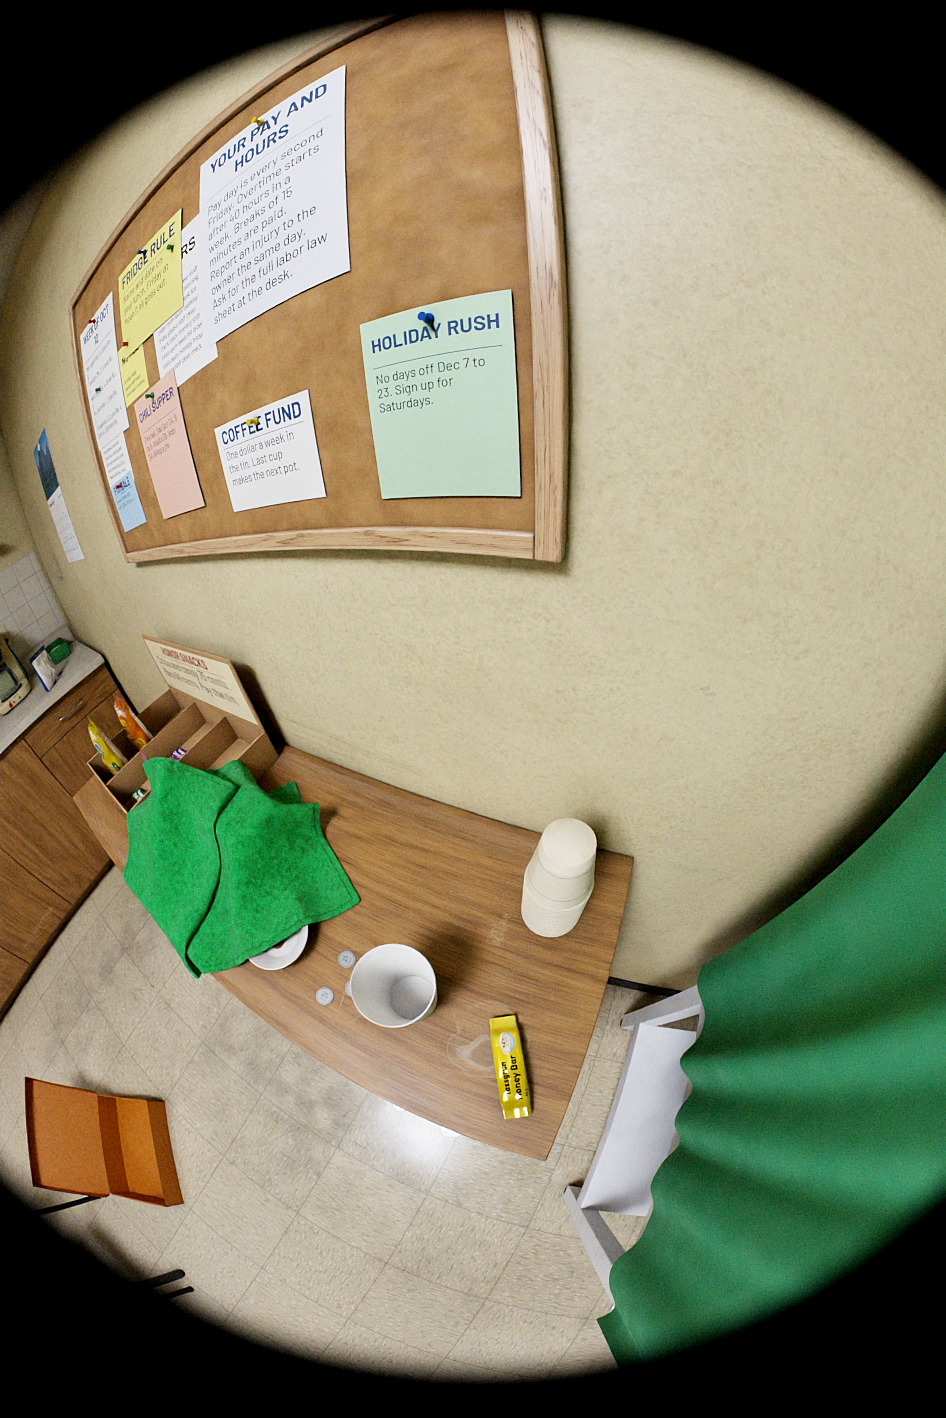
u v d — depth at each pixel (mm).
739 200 77
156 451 367
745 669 296
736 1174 148
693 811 423
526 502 275
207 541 432
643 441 226
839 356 122
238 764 598
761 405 173
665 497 244
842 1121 94
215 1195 348
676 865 502
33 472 625
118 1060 619
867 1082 101
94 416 362
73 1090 371
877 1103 79
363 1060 316
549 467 244
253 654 592
